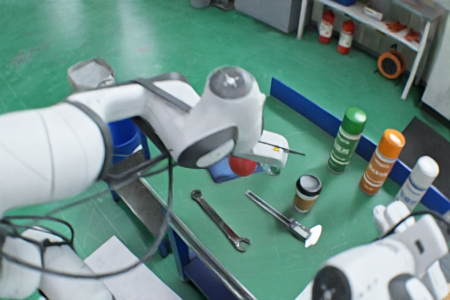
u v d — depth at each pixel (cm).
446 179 195.3
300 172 97.3
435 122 236.7
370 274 31.9
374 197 90.7
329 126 106.3
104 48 306.6
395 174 92.7
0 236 30.5
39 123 32.9
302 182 81.5
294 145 104.7
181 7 369.0
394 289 30.5
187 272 139.8
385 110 244.3
